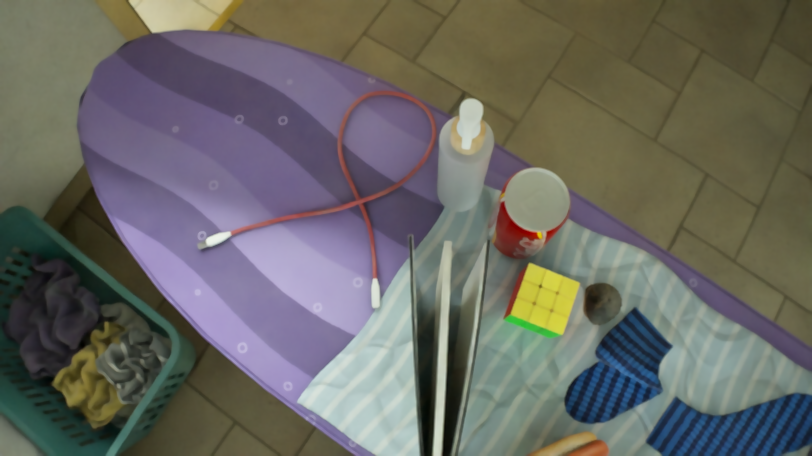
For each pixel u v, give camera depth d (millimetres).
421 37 1611
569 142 1516
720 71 1555
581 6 1621
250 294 637
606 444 545
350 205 649
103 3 1212
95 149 692
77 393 1182
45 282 1384
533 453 561
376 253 643
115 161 685
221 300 638
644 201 1468
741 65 1557
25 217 1277
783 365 591
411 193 659
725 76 1550
